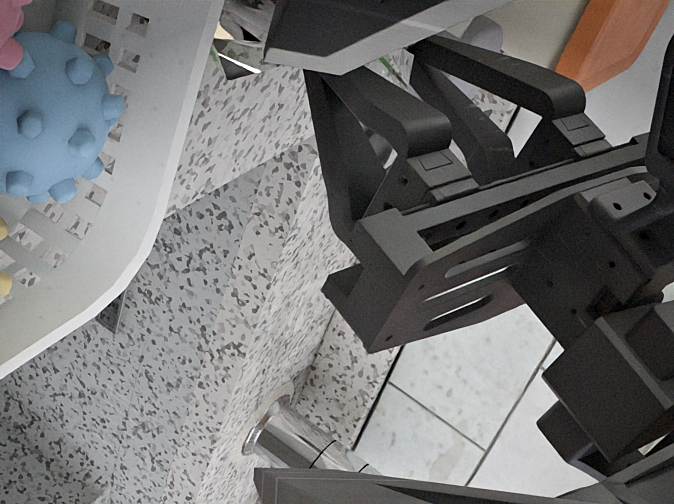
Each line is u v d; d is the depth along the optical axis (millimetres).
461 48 391
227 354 796
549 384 342
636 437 328
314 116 379
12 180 327
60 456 965
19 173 327
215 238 741
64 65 321
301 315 835
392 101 345
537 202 327
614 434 332
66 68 321
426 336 362
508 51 537
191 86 363
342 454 903
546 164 386
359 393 932
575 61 514
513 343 838
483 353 858
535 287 361
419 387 911
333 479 118
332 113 374
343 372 929
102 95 334
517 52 532
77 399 917
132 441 911
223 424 844
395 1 115
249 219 717
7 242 405
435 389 903
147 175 391
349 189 367
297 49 126
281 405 914
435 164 341
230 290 760
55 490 945
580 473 871
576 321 354
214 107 515
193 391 837
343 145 371
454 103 403
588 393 334
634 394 325
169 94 365
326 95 375
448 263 319
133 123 379
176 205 550
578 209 334
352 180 367
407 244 320
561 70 520
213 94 505
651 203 314
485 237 319
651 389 322
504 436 891
